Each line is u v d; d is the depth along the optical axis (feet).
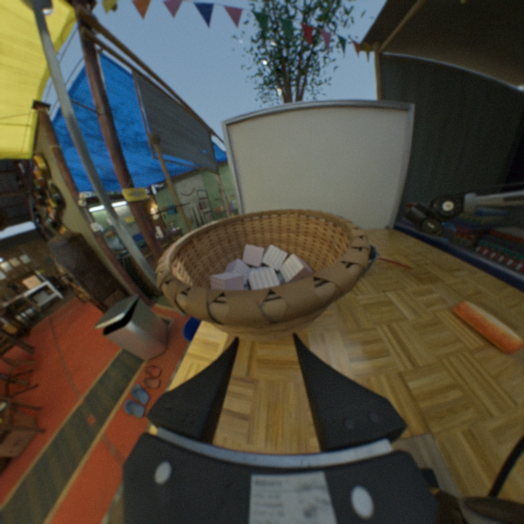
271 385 0.574
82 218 2.520
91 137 2.333
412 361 0.402
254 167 2.253
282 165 2.147
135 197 1.891
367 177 1.881
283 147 1.957
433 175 2.279
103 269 3.453
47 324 3.293
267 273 0.806
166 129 2.281
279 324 0.300
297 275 0.875
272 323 0.202
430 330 0.478
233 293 0.238
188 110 2.976
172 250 0.605
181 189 11.772
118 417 1.176
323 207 2.431
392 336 0.589
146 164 5.870
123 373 2.123
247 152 2.108
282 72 3.975
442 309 0.534
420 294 0.746
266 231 1.318
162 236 6.145
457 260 0.824
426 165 2.226
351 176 1.963
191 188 11.594
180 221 13.982
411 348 0.463
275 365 0.685
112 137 1.266
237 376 0.649
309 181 2.213
